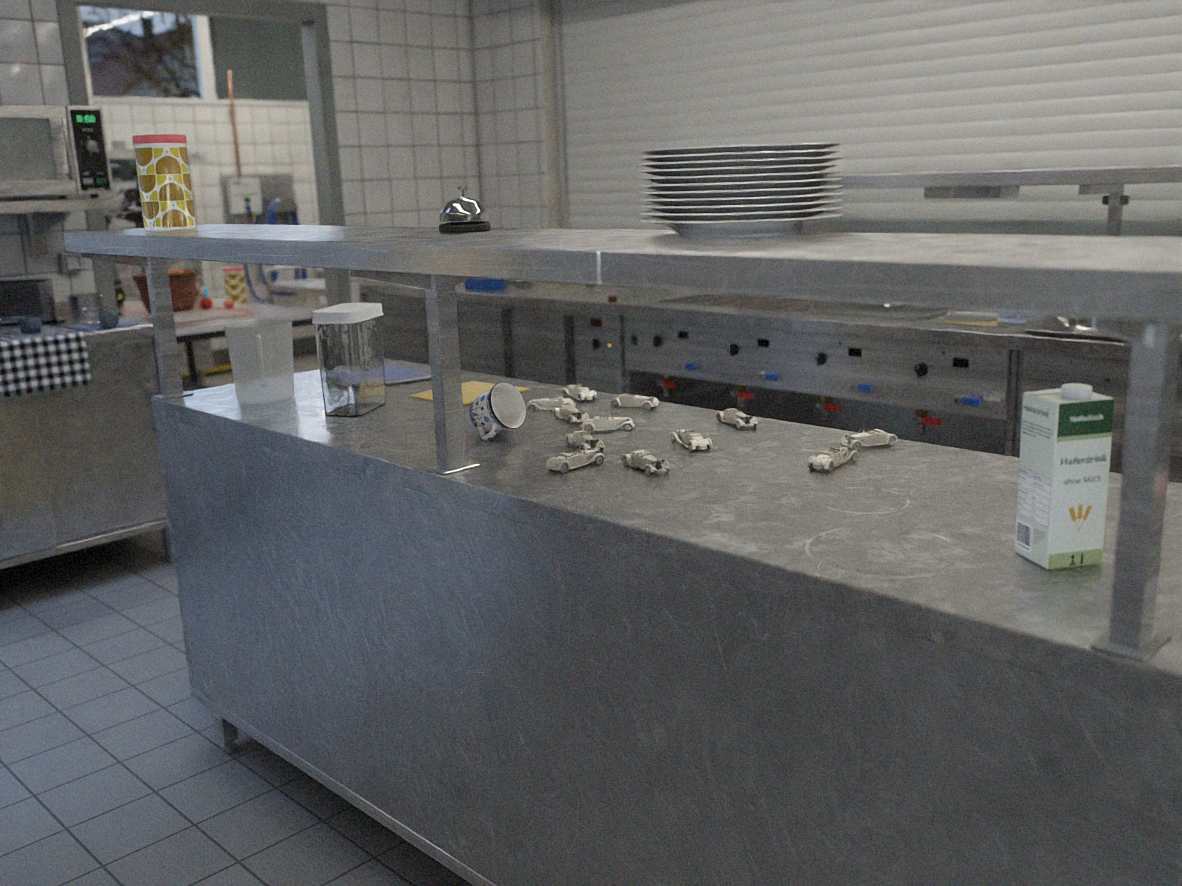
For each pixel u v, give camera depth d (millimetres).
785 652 1333
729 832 1461
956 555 1326
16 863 2302
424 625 1891
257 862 2276
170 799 2523
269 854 2302
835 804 1323
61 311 4220
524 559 1660
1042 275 882
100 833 2399
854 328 3323
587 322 4167
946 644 1169
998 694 1141
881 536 1404
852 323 3324
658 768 1536
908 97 3985
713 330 3742
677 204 1358
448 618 1835
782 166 1289
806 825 1362
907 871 1267
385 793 2100
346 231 1917
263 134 8447
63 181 3751
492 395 2051
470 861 1931
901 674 1221
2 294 3916
